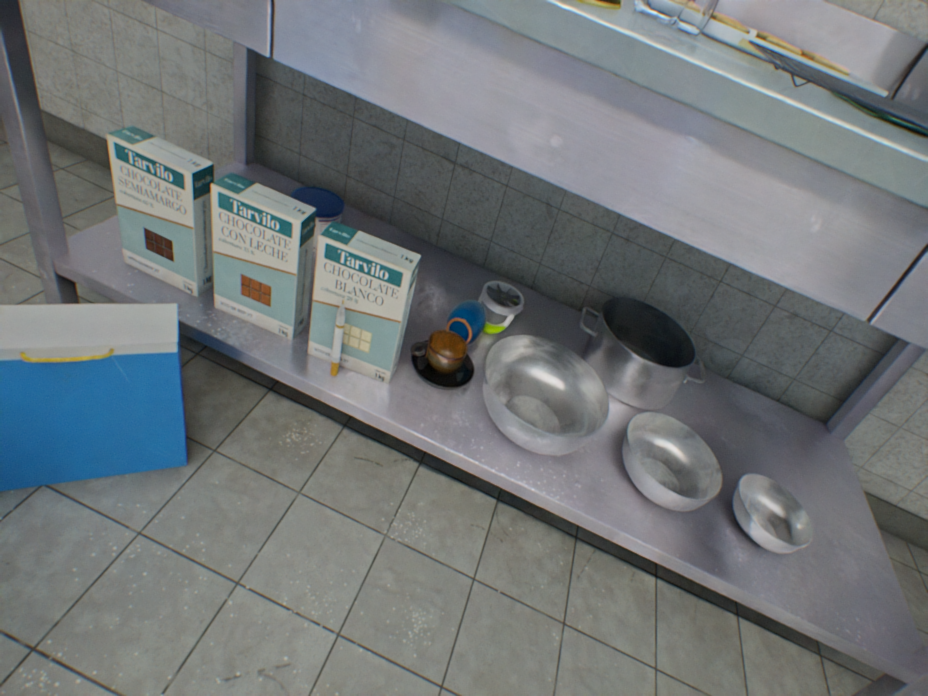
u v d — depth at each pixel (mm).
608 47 560
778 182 609
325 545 1034
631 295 1438
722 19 872
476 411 1066
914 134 681
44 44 1565
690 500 955
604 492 1012
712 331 1424
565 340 1344
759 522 1075
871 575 1066
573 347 1332
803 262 643
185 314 1019
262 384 1273
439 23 626
